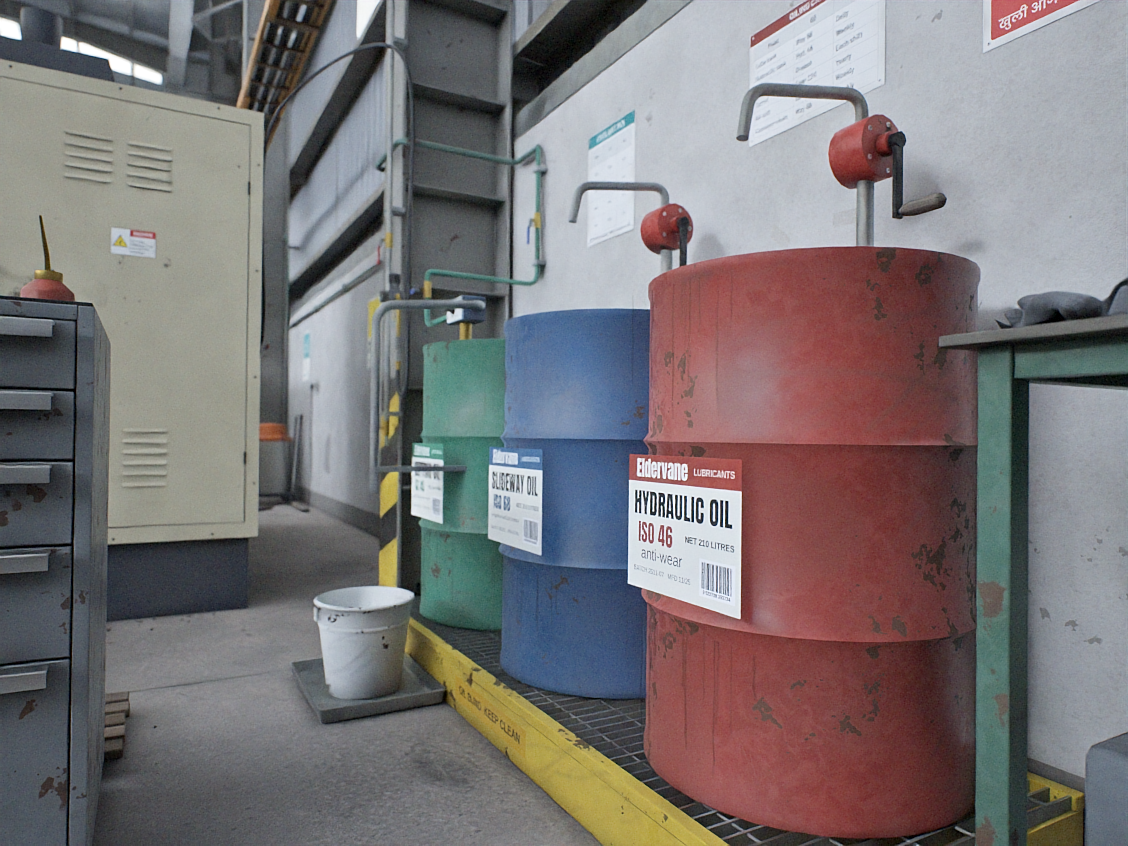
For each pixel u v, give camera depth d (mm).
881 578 1108
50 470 1060
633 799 1248
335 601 2203
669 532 1275
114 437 2821
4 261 2659
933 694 1131
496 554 2241
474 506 2255
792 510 1125
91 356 1084
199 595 2988
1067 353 812
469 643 2109
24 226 2688
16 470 1013
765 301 1146
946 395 1146
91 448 1084
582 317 1690
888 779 1106
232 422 3021
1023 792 870
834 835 1102
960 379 1169
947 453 1144
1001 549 866
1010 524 860
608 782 1316
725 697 1173
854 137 1433
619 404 1676
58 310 1065
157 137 2894
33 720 1049
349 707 1894
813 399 1118
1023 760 870
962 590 1173
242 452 3039
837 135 1479
